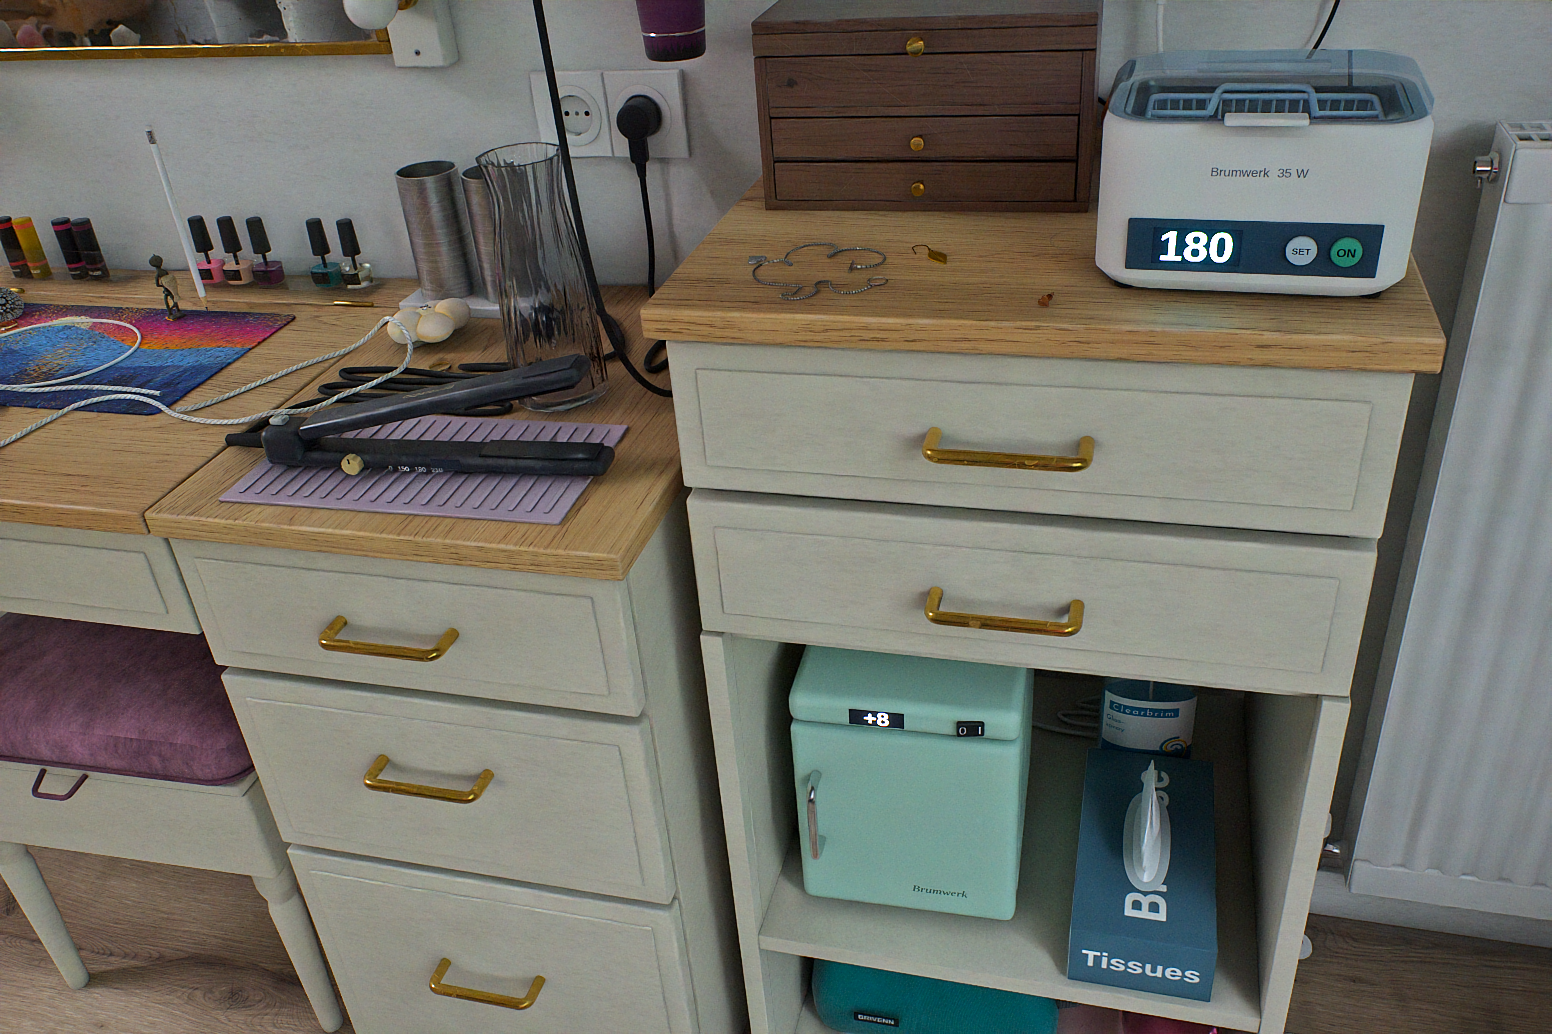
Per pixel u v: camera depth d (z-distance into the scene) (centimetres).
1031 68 88.2
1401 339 71.3
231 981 154.4
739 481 89.4
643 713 99.4
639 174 122.3
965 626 86.3
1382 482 77.2
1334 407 75.3
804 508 89.3
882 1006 126.9
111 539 101.9
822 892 115.9
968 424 82.1
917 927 114.2
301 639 101.8
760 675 108.8
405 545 92.1
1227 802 124.4
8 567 106.6
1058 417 80.3
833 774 107.9
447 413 108.2
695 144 122.9
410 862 115.4
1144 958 104.7
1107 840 113.1
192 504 98.1
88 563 103.7
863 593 91.3
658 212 127.6
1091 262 84.2
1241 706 136.1
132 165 141.0
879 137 93.0
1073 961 107.1
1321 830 92.1
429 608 96.3
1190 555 83.2
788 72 92.2
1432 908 146.5
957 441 83.0
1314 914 151.5
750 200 100.5
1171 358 75.3
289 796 112.9
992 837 107.6
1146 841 107.4
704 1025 119.4
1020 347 77.4
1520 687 120.0
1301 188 72.7
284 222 139.7
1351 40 103.9
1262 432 77.3
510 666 97.3
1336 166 71.5
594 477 97.3
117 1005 152.6
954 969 110.3
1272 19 104.5
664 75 119.2
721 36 116.9
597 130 123.6
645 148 120.9
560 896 110.9
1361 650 132.8
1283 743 103.8
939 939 112.9
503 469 96.9
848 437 84.9
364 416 96.9
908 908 116.1
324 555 96.6
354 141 132.3
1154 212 75.8
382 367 116.4
